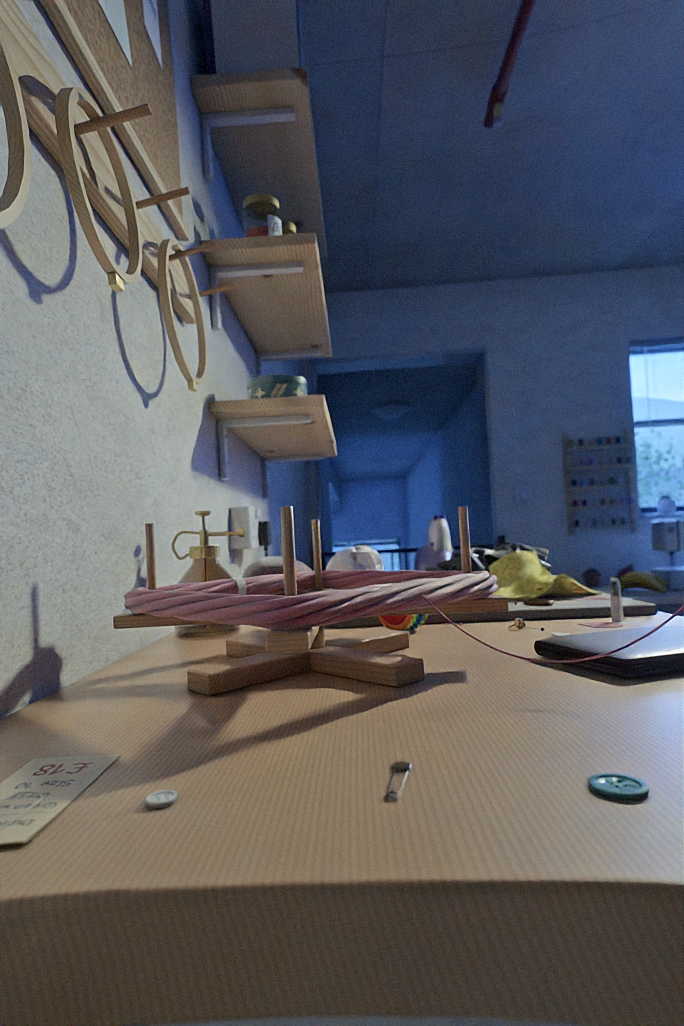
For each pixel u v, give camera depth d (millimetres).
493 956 189
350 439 6086
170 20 991
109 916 195
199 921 194
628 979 187
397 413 4579
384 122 1921
